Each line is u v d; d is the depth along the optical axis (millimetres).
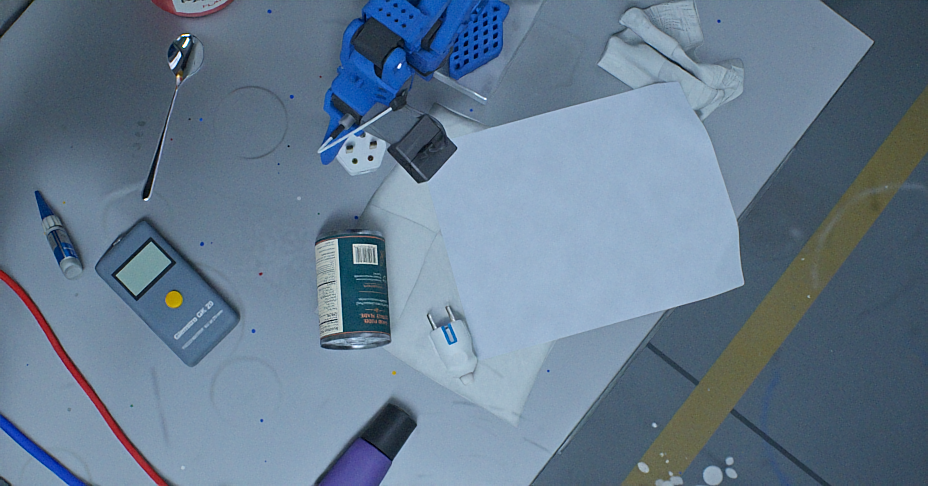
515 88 1777
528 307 1729
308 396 1709
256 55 1781
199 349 1692
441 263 1738
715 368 2629
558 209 1750
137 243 1712
